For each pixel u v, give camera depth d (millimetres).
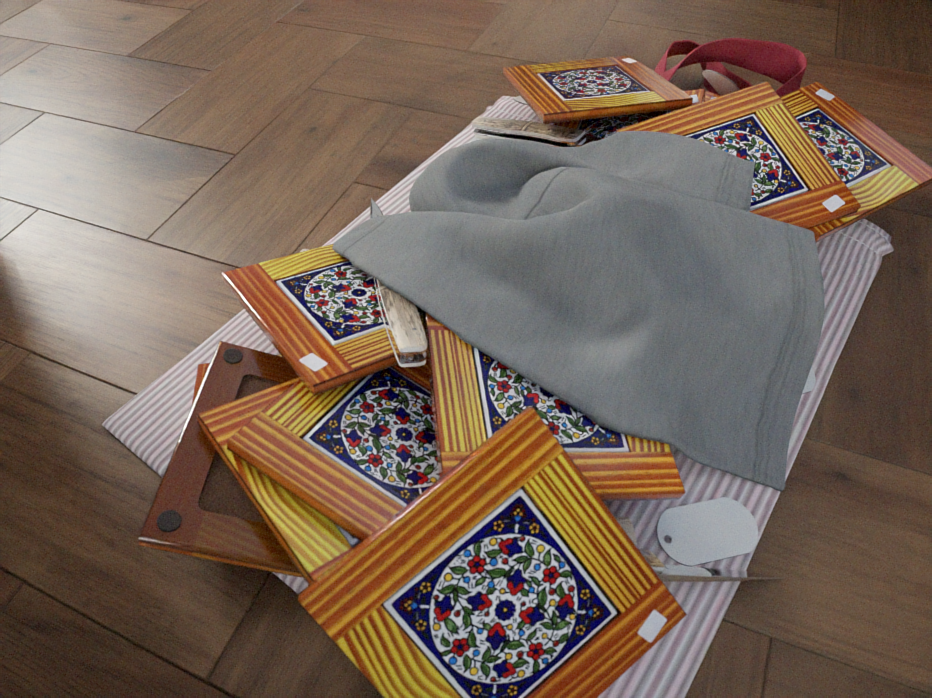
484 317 325
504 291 342
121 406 378
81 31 709
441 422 284
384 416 306
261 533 269
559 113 439
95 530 329
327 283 357
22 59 673
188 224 482
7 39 708
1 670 285
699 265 340
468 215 346
